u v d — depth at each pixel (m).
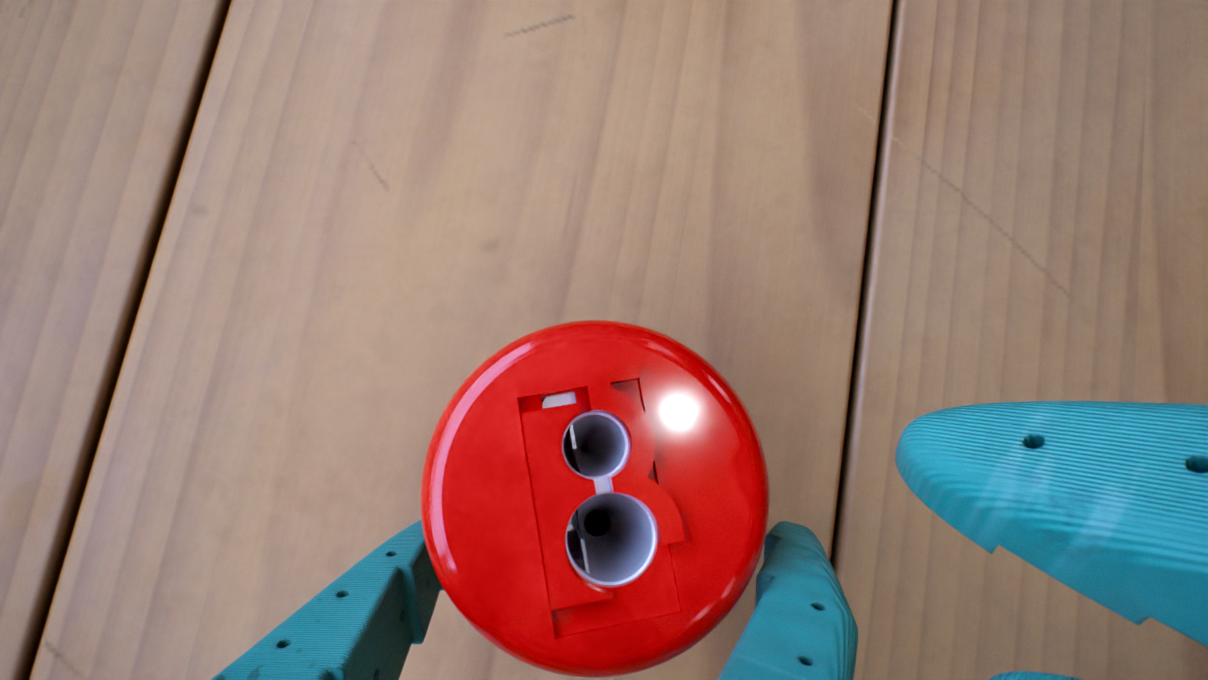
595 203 0.167
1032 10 0.186
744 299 0.166
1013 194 0.177
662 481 0.092
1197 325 0.175
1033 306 0.172
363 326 0.157
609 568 0.099
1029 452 0.054
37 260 0.153
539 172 0.167
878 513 0.160
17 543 0.144
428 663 0.147
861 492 0.161
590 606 0.090
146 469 0.148
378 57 0.168
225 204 0.159
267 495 0.149
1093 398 0.170
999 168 0.177
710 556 0.091
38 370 0.149
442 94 0.168
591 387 0.092
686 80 0.174
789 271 0.168
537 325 0.161
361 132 0.164
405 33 0.169
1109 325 0.173
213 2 0.166
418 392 0.156
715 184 0.170
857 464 0.162
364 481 0.152
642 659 0.088
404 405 0.155
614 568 0.099
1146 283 0.176
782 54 0.177
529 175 0.166
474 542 0.089
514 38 0.172
